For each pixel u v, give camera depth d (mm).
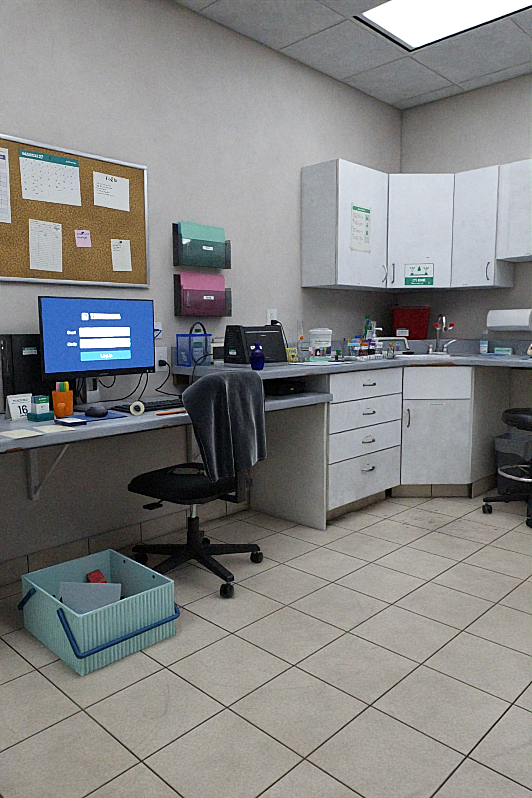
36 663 1995
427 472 3755
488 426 3919
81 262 2727
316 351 3578
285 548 3004
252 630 2199
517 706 1761
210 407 2301
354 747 1590
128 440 3000
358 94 4119
